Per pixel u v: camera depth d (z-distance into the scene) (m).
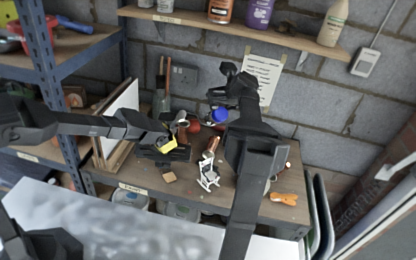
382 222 0.962
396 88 0.821
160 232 0.633
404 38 0.712
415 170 0.793
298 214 0.754
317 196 1.018
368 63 0.763
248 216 0.361
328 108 0.938
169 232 0.637
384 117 0.905
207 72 0.951
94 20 0.892
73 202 0.658
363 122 0.941
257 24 0.692
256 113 0.482
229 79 0.732
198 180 0.802
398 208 0.888
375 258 1.323
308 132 1.032
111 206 0.670
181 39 0.883
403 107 0.860
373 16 0.695
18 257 0.382
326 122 0.981
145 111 1.024
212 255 0.602
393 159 0.922
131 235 0.613
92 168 0.784
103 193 1.142
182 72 0.932
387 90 0.834
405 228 1.094
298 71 0.871
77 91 0.959
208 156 0.901
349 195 1.190
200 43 0.880
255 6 0.661
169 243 0.612
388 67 0.782
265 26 0.700
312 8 0.723
